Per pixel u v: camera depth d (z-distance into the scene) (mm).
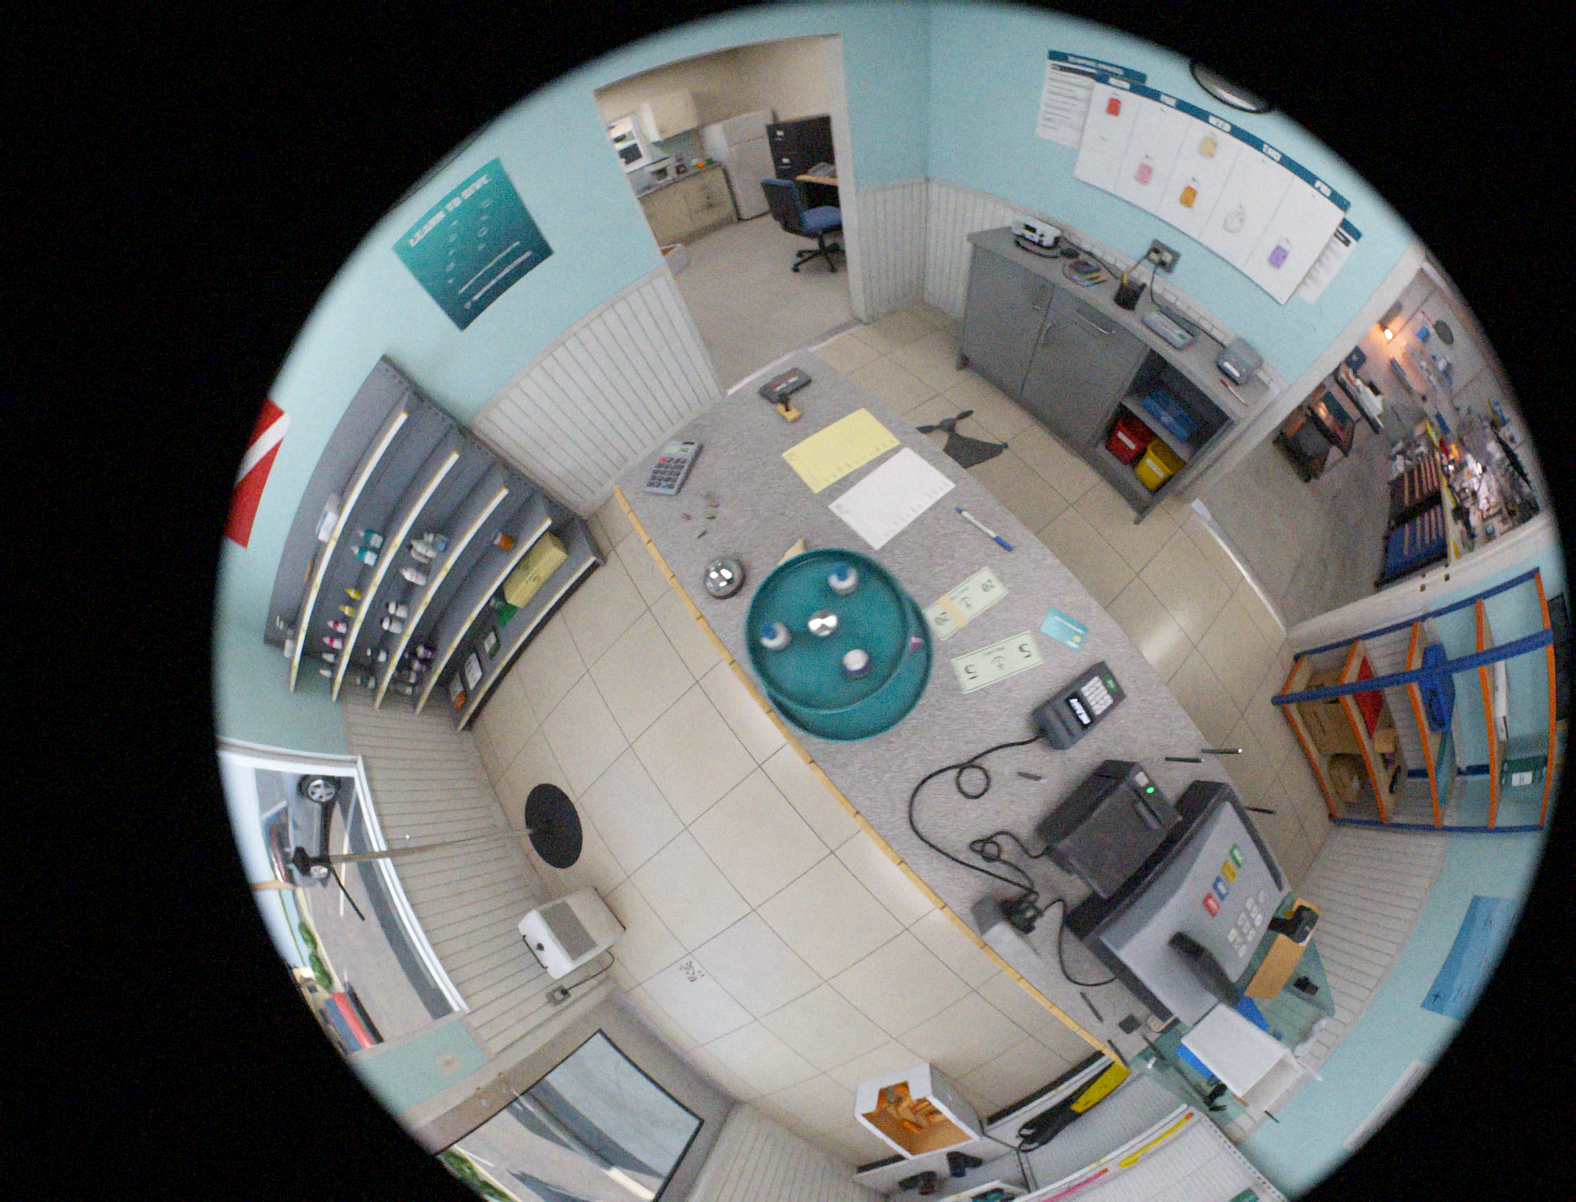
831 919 1536
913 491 806
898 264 1729
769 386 854
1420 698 710
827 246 2172
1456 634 563
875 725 613
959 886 679
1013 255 1059
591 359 1174
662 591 1791
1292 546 1789
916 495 805
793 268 2197
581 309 932
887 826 701
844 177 1037
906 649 455
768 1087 1345
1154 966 474
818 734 612
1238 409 912
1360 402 1059
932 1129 1232
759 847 1593
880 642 477
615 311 1059
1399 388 1423
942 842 694
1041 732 700
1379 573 1759
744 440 842
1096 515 1816
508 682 1736
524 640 1703
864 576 490
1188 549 1782
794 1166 1007
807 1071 1374
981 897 674
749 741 1669
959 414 1905
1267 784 1564
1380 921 704
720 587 741
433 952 625
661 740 1674
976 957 1490
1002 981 1463
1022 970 539
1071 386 1487
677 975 1475
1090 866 553
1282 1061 346
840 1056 1396
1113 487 1830
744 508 810
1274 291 595
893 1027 1429
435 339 491
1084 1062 1313
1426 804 807
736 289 2227
